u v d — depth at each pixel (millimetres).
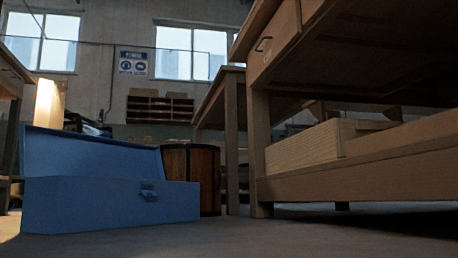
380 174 534
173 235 647
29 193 764
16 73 1645
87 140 1021
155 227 845
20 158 818
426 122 478
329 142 760
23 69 1659
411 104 1499
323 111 1386
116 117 4643
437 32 837
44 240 582
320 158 796
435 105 1535
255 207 1154
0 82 1488
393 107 1523
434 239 490
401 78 1240
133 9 5079
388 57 1027
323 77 1191
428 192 438
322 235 591
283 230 703
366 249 421
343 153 734
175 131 4812
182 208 1032
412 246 432
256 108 1239
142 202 898
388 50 932
